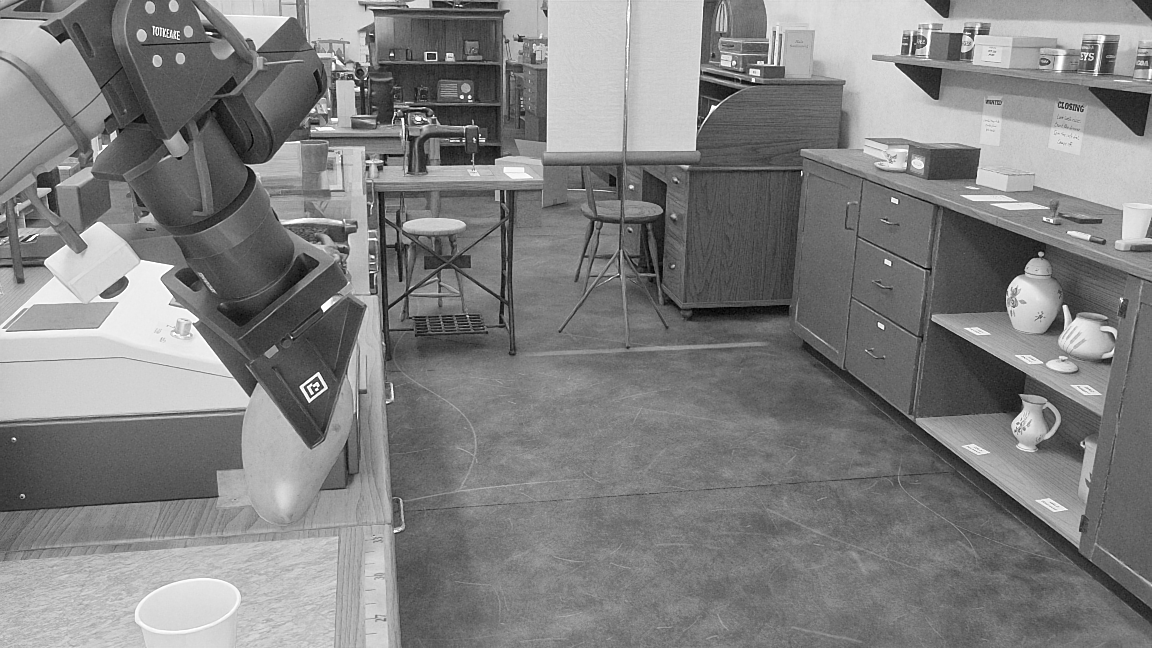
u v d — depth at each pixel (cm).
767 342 481.8
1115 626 264.4
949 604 272.6
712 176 492.1
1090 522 275.9
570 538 302.1
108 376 116.3
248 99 56.1
